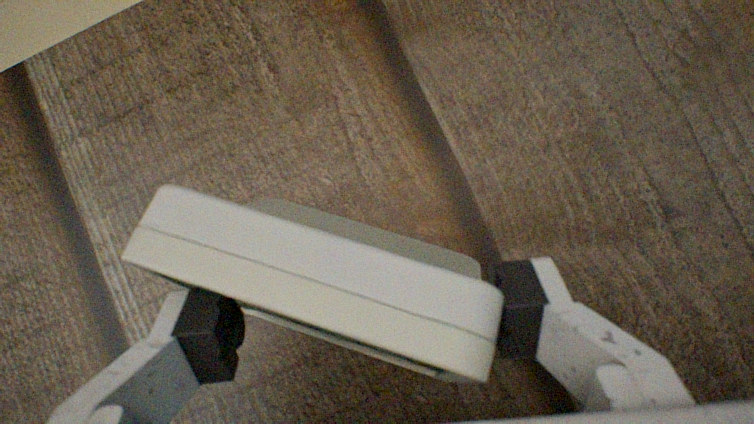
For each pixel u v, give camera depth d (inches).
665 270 6.81
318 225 6.45
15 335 7.61
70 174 7.83
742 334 6.62
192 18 7.93
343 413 7.01
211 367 4.43
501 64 7.36
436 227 7.18
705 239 6.80
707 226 6.82
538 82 7.27
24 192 7.87
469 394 6.87
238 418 7.14
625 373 3.42
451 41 7.47
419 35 7.53
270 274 3.96
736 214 6.80
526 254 7.01
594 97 7.17
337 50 7.63
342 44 7.63
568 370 4.12
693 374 6.62
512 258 7.02
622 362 3.52
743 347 6.60
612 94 7.15
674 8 7.20
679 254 6.81
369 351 6.61
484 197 7.16
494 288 3.98
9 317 7.65
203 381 4.54
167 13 7.98
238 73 7.75
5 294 7.70
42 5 8.21
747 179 6.84
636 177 6.98
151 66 7.90
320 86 7.59
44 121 7.98
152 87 7.86
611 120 7.11
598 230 6.95
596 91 7.18
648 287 6.80
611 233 6.93
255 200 7.49
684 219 6.86
